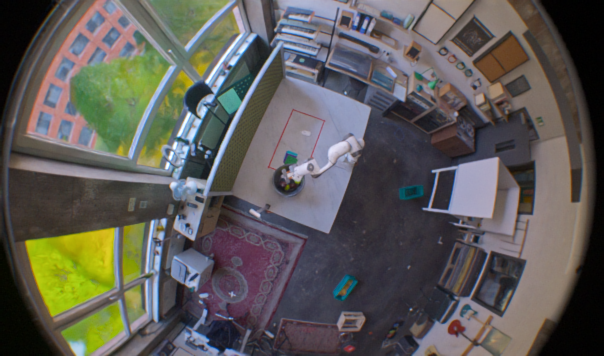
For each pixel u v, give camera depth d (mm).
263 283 2684
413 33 1418
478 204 1439
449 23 882
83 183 566
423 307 2573
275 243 2746
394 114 2925
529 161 789
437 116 2227
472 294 1670
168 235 2170
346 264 2712
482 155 1915
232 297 2652
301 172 1376
